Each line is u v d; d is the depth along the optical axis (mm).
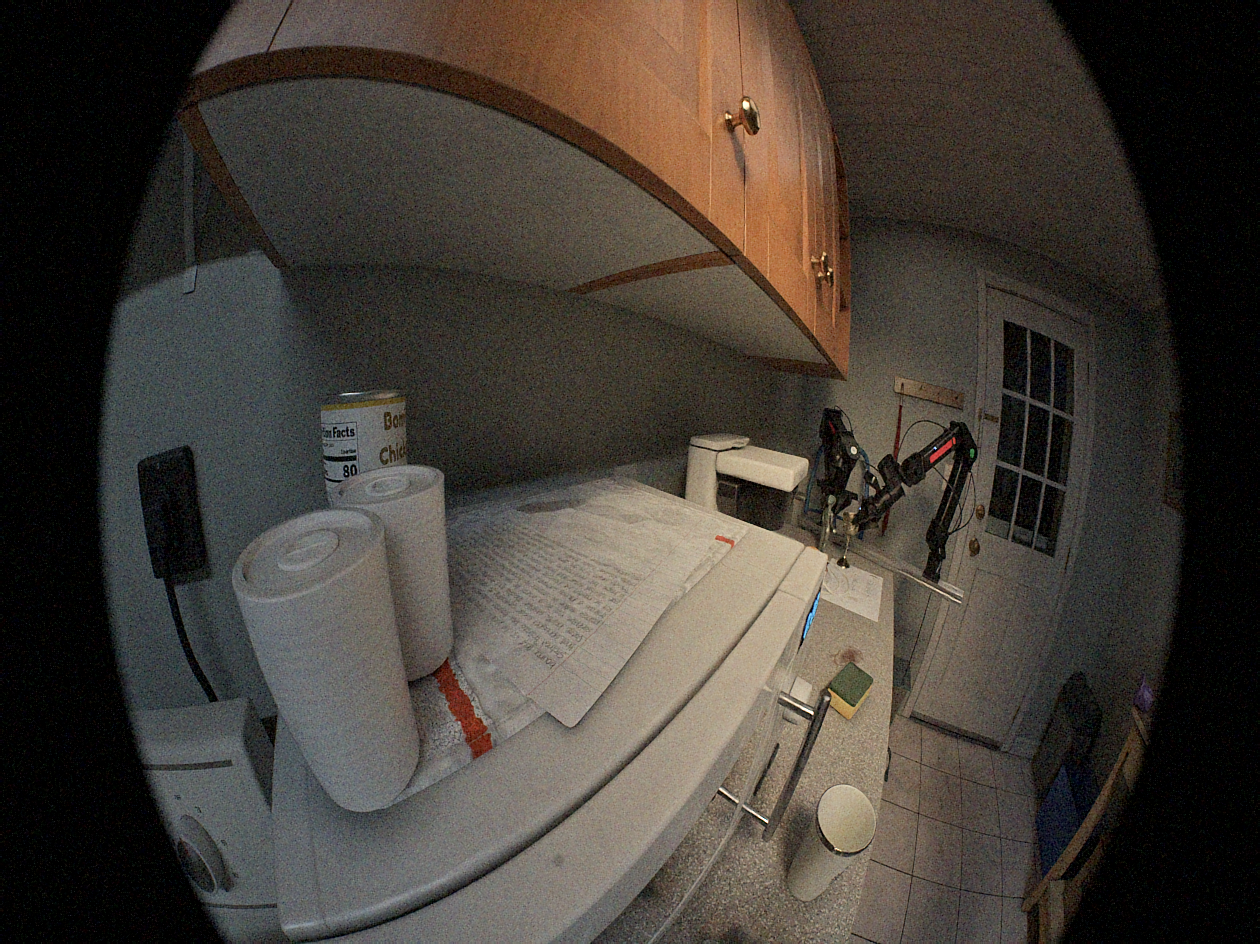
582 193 205
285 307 180
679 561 276
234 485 149
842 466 956
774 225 340
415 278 311
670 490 803
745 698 152
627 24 136
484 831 77
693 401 821
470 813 81
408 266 299
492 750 109
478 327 394
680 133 190
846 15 372
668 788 108
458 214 210
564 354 512
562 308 492
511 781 99
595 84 131
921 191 886
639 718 137
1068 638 471
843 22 399
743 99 206
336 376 254
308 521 75
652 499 427
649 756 121
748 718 152
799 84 405
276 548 55
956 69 265
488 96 101
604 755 118
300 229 127
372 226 182
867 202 1196
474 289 377
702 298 461
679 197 205
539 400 492
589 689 145
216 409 116
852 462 963
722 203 244
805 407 1739
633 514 369
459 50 75
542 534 298
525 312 445
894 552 1409
